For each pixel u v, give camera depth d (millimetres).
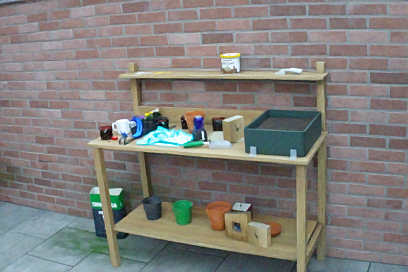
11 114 3936
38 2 3479
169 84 3203
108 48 3327
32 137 3902
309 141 2454
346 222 2953
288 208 3094
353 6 2567
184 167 3344
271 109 2810
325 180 2880
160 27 3106
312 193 2996
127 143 2835
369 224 2892
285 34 2777
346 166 2850
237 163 3157
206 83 3086
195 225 3036
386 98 2638
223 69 2858
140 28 3172
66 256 3321
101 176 2960
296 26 2737
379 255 2918
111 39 3295
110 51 3324
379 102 2659
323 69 2677
